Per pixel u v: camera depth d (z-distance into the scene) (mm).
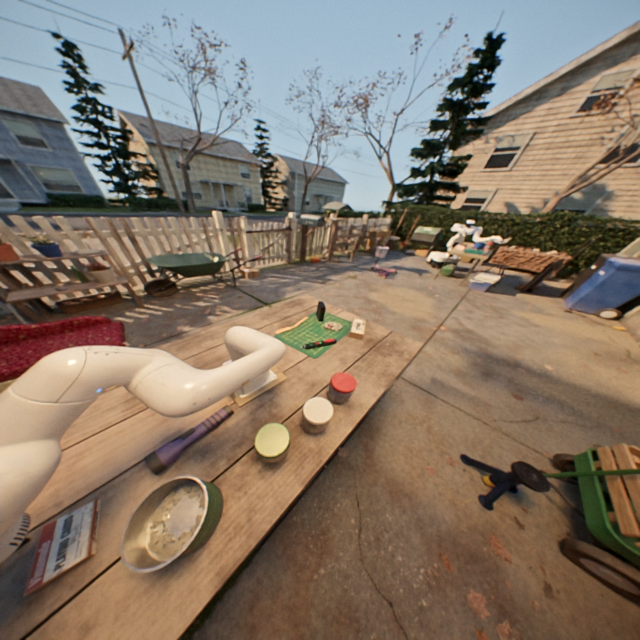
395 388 1447
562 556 772
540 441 1168
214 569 309
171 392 256
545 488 762
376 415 1249
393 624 624
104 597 282
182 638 583
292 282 3233
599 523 692
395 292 3125
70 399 218
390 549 761
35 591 279
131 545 270
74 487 383
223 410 513
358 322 922
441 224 5717
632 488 686
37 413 203
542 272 3143
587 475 776
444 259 4395
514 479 833
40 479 195
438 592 681
